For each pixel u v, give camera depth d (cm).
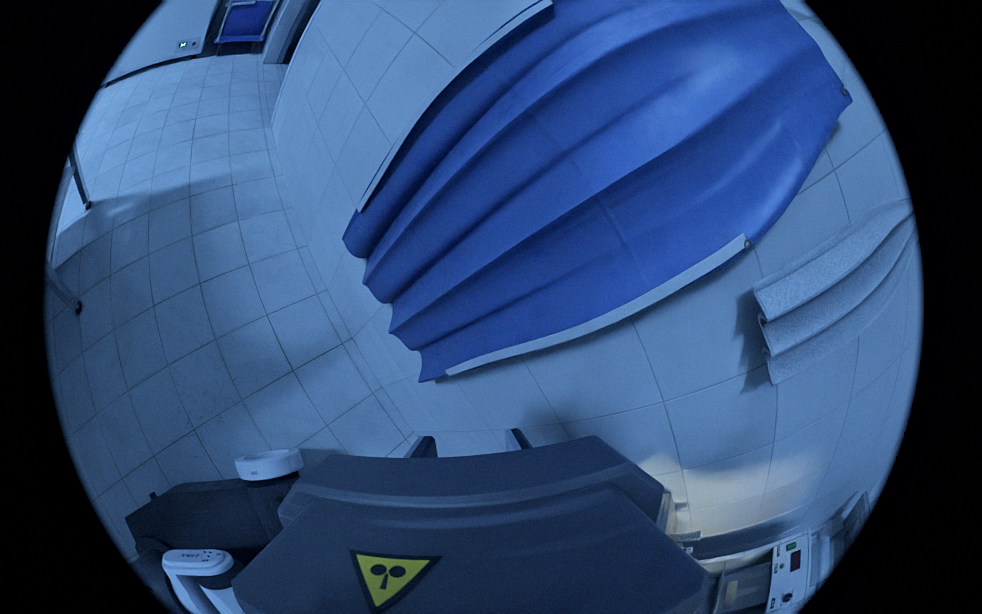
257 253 66.8
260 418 51.2
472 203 34.8
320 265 80.5
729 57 8.8
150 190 29.7
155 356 29.2
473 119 30.4
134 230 24.9
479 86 26.7
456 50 28.9
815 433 13.1
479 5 22.6
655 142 18.9
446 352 51.3
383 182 41.3
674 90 15.6
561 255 31.3
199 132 47.5
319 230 72.7
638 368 33.7
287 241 77.1
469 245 39.5
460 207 35.9
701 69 12.2
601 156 23.7
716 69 10.9
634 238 25.6
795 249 14.6
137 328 24.9
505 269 35.2
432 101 28.7
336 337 80.0
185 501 15.5
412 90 36.2
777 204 12.7
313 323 75.6
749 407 23.4
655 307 29.6
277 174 79.5
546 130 25.5
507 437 11.9
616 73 18.0
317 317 77.4
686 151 17.6
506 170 30.4
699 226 20.3
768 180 12.9
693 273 20.6
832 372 11.3
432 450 11.4
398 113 39.9
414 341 54.2
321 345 75.0
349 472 5.6
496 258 32.9
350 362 80.2
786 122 8.0
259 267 66.3
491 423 57.6
